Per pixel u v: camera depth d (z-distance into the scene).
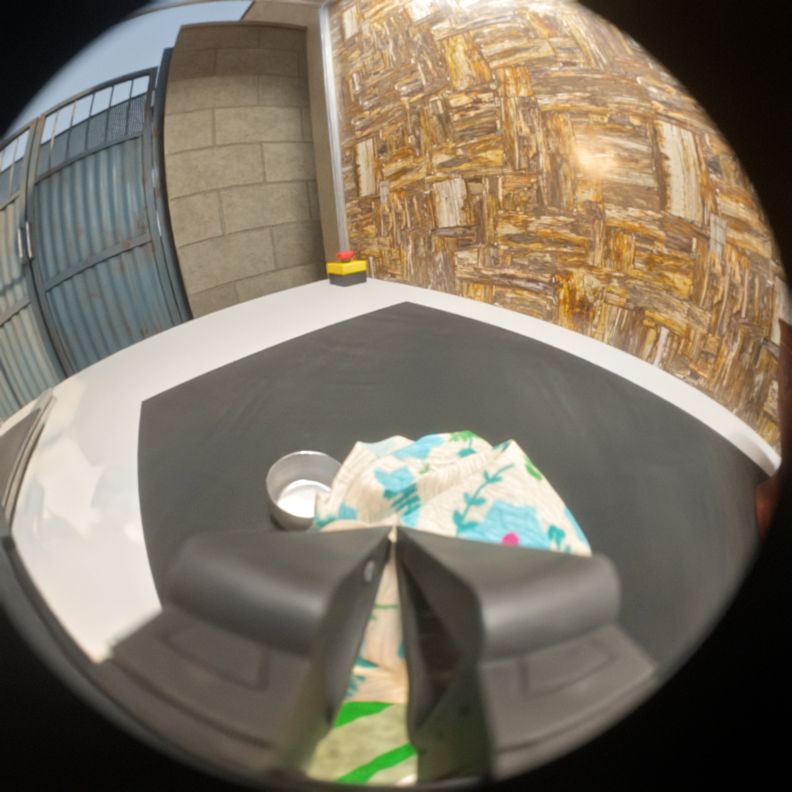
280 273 1.086
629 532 0.086
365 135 0.457
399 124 0.382
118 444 0.188
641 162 0.121
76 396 0.279
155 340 0.448
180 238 0.755
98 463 0.163
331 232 1.076
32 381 0.530
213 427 0.209
